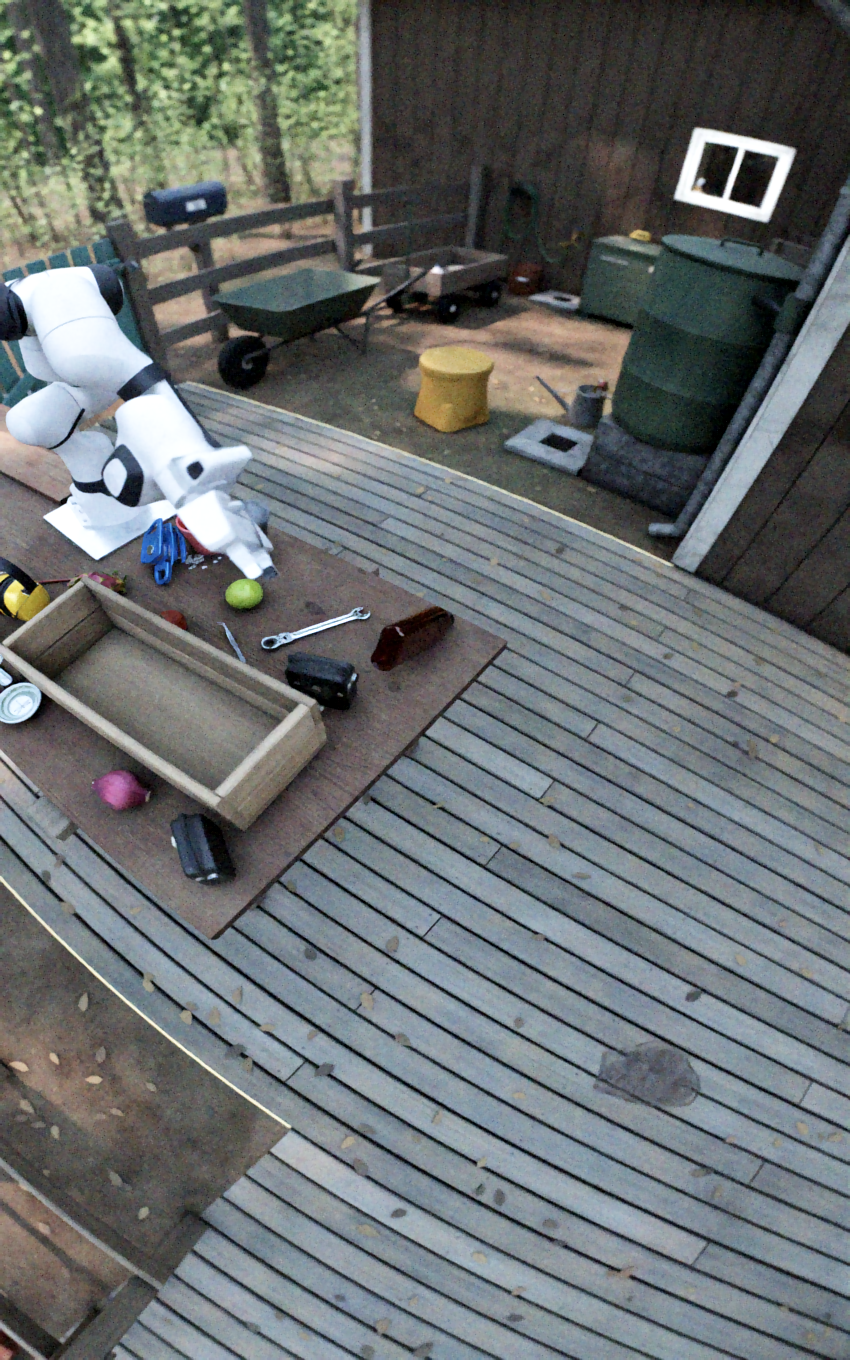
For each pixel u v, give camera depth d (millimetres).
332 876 1525
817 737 1790
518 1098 1171
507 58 2693
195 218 2652
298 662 894
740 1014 1276
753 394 1582
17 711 946
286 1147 1090
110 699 940
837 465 1507
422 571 2195
